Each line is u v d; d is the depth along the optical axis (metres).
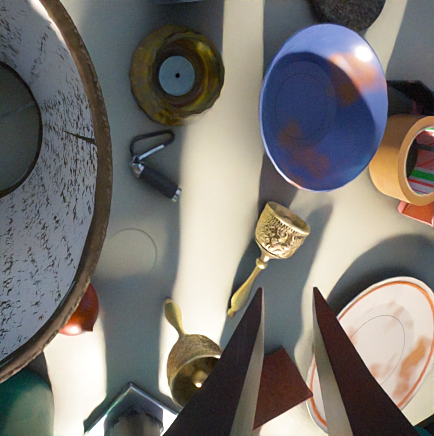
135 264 0.408
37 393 0.372
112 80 0.368
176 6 0.371
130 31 0.364
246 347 0.109
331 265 0.484
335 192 0.465
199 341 0.314
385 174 0.438
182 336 0.354
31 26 0.205
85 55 0.168
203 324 0.446
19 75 0.335
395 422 0.081
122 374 0.429
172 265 0.421
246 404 0.103
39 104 0.336
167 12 0.370
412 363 0.558
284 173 0.368
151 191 0.399
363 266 0.501
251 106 0.413
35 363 0.397
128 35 0.364
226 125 0.409
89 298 0.343
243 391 0.098
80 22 0.349
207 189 0.416
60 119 0.264
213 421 0.089
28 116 0.351
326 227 0.471
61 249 0.223
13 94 0.344
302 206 0.455
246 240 0.441
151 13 0.366
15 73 0.336
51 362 0.402
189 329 0.442
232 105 0.407
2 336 0.204
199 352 0.298
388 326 0.530
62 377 0.408
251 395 0.110
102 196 0.181
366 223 0.489
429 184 0.453
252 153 0.423
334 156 0.418
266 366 0.461
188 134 0.399
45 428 0.345
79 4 0.346
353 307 0.489
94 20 0.352
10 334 0.203
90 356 0.413
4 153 0.351
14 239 0.281
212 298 0.443
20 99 0.347
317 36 0.370
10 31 0.243
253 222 0.439
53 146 0.300
